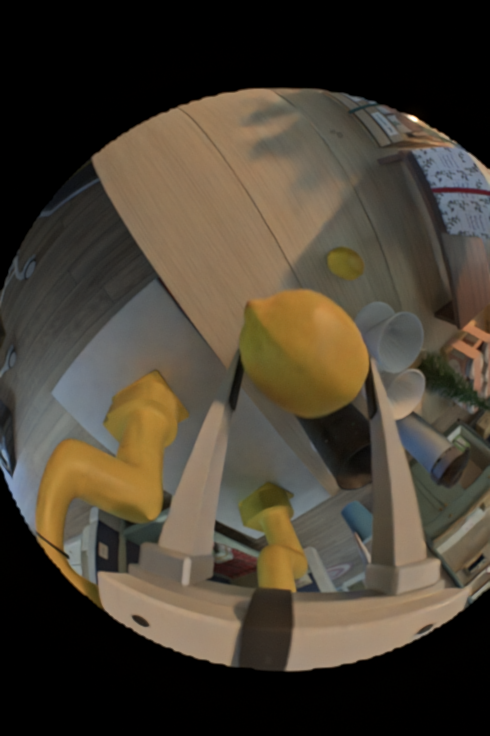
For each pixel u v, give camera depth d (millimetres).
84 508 1358
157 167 243
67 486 191
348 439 342
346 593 66
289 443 549
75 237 719
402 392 529
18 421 912
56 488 171
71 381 406
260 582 408
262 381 102
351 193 349
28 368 857
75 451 224
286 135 269
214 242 334
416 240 424
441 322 540
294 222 353
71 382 407
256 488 696
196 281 352
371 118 226
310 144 287
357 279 428
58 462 194
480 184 180
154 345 443
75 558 1137
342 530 2508
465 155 140
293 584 392
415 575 53
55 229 628
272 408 495
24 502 1093
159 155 230
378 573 67
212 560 81
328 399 102
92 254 802
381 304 461
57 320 854
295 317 91
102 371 426
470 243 366
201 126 219
